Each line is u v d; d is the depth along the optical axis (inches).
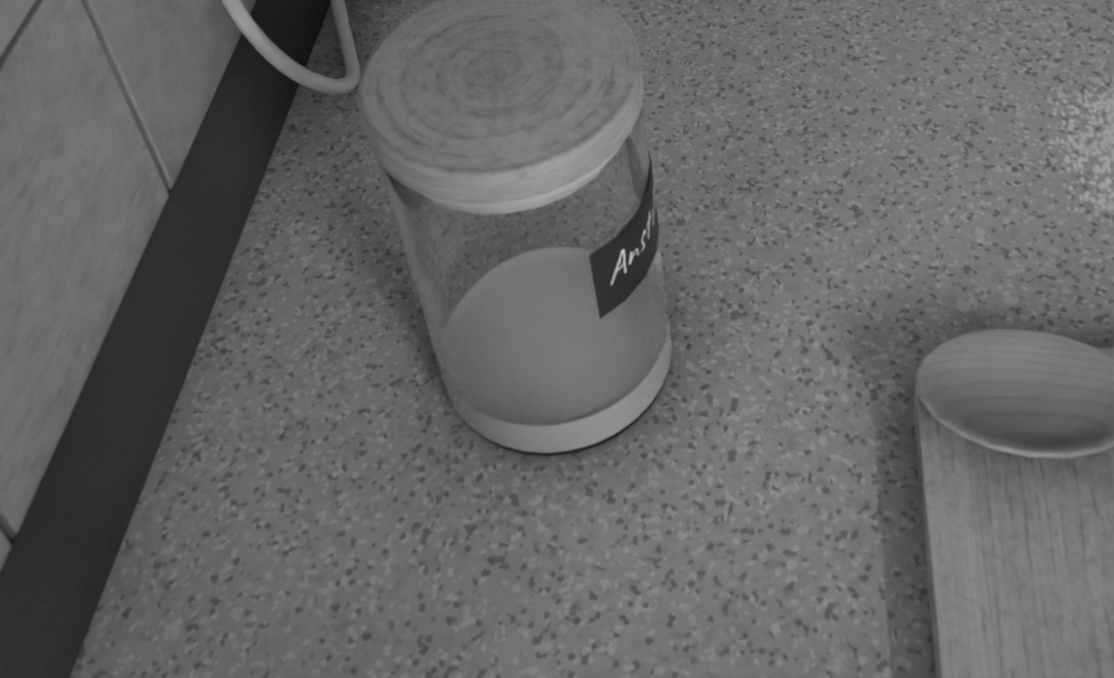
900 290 21.47
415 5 27.49
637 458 19.65
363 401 20.70
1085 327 20.71
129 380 20.39
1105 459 18.32
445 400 20.61
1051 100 24.24
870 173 23.30
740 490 19.16
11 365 18.11
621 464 19.60
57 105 19.27
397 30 17.84
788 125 24.27
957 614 16.94
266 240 23.21
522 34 17.59
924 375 18.91
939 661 16.58
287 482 19.79
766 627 17.71
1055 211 22.39
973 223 22.34
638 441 19.85
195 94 23.52
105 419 19.81
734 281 21.84
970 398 18.91
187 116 23.22
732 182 23.38
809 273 21.84
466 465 19.77
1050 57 25.04
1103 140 23.43
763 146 23.94
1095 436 18.20
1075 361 19.09
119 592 18.74
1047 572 17.24
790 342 20.91
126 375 20.38
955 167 23.25
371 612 18.26
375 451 20.05
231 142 23.97
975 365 19.22
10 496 18.06
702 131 24.32
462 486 19.53
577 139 16.14
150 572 18.92
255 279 22.60
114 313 20.77
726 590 18.12
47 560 18.27
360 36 26.92
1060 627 16.72
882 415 19.86
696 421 20.02
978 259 21.79
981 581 17.22
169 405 20.80
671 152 24.00
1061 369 19.10
